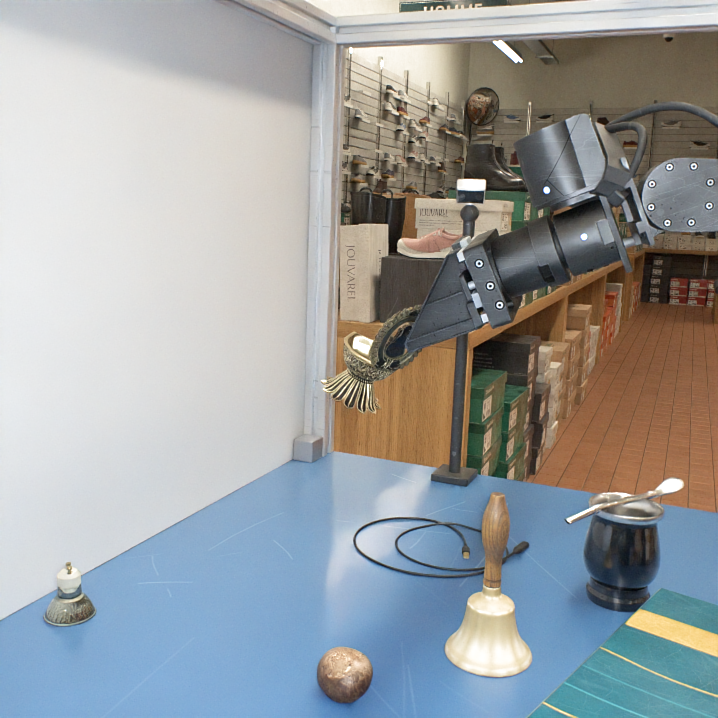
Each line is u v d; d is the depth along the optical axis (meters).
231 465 1.184
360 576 0.935
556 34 1.146
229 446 1.174
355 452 2.872
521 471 3.433
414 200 3.339
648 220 0.685
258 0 1.050
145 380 0.980
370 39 1.242
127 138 0.907
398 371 2.766
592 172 0.664
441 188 12.218
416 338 0.748
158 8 0.933
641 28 1.093
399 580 0.928
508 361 3.477
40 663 0.736
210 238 1.076
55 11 0.793
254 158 1.156
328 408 1.379
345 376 0.792
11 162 0.763
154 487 1.019
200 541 1.016
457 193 1.205
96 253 0.880
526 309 3.533
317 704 0.690
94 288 0.883
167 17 0.949
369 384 0.790
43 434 0.836
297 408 1.361
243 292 1.166
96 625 0.805
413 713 0.682
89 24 0.836
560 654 0.783
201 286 1.068
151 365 0.988
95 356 0.895
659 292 12.062
